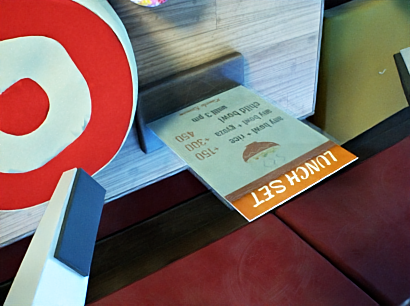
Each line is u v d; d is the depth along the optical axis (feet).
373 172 3.400
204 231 3.140
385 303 2.466
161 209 2.873
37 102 0.906
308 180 1.078
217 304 2.505
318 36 1.623
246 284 2.612
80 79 0.947
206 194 3.064
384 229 2.911
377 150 3.827
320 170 1.103
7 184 0.972
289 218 3.052
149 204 2.791
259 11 1.413
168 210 2.935
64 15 0.853
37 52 0.857
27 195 1.024
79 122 0.996
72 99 0.957
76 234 0.435
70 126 0.989
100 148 1.070
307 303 2.481
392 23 3.062
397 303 2.435
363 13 2.832
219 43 1.385
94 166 1.102
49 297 0.386
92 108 1.000
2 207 0.998
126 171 1.416
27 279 0.392
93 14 0.893
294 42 1.565
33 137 0.944
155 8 1.207
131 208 2.722
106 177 1.383
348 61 2.972
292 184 1.072
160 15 1.226
